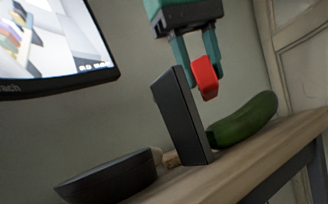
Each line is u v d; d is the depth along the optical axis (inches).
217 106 30.68
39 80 14.58
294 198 46.61
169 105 10.66
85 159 20.31
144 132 23.89
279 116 40.37
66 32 15.45
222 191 7.27
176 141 11.84
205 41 14.27
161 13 11.66
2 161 16.64
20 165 17.27
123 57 21.96
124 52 21.99
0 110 16.56
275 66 36.42
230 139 11.89
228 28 31.21
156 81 10.47
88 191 9.62
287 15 40.82
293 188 46.08
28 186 17.66
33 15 14.58
